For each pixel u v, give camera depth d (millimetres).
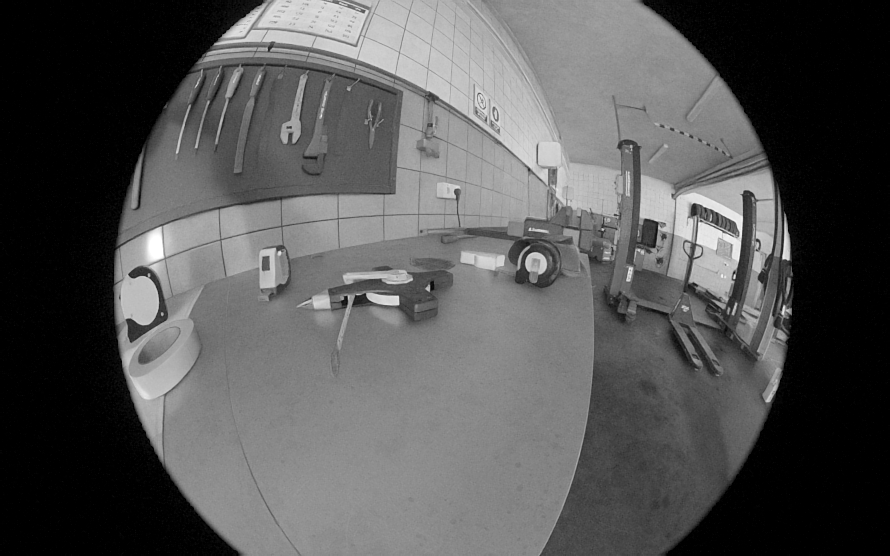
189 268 226
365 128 567
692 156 1875
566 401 116
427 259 487
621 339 1671
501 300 279
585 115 2774
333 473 63
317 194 519
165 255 145
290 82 275
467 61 851
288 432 76
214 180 230
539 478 68
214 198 243
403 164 780
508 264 480
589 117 2792
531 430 98
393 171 718
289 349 147
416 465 78
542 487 63
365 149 601
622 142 1911
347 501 51
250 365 114
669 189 4258
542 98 2421
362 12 250
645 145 2812
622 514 294
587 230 548
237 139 240
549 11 588
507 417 109
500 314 240
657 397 886
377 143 631
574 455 76
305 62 260
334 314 218
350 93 456
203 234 251
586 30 670
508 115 1478
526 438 93
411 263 451
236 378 95
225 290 249
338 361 137
